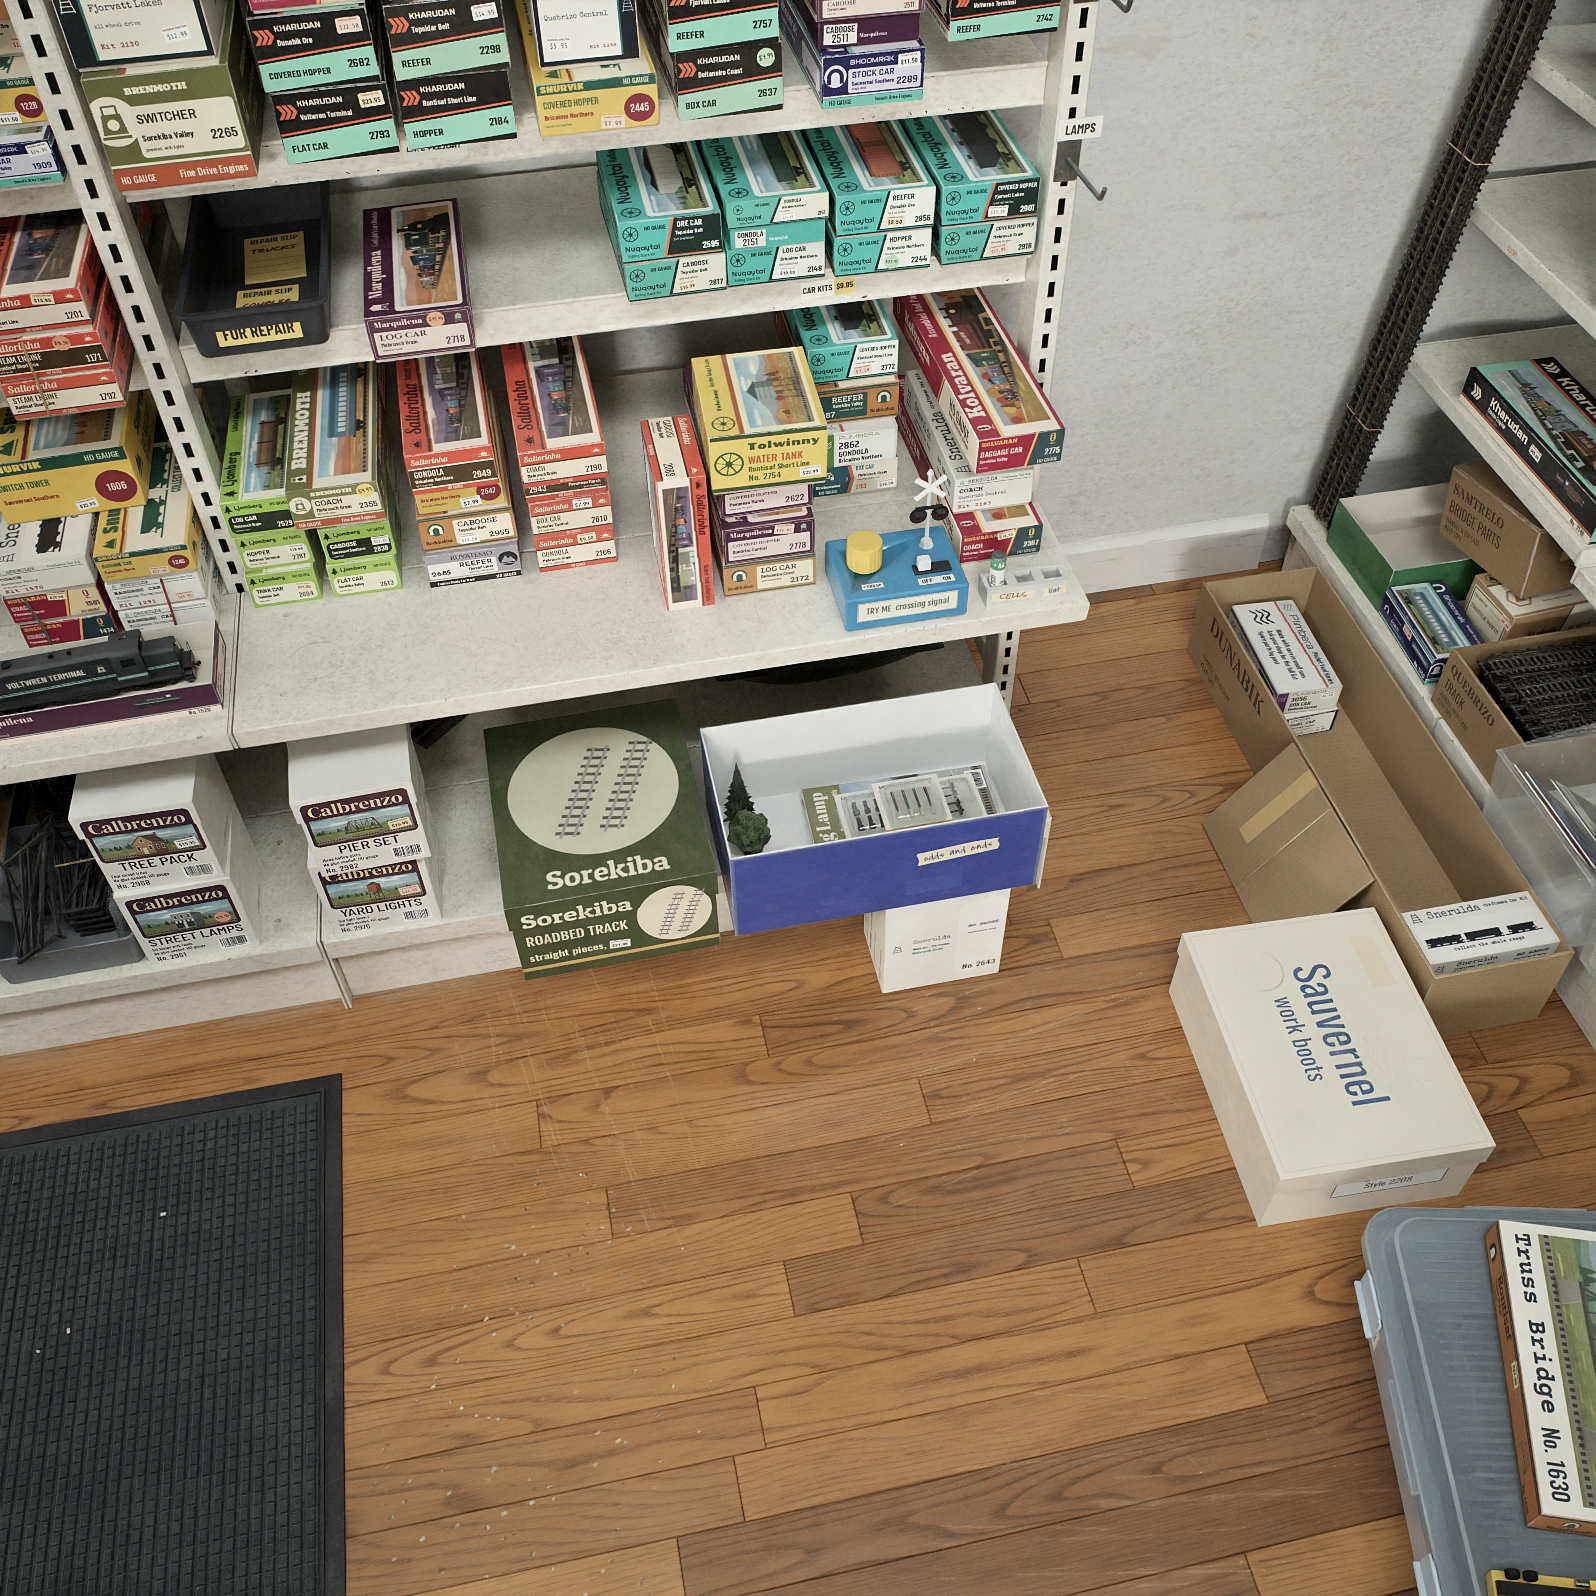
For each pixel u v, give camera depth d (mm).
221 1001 1626
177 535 1350
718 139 1359
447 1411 1360
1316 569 1956
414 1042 1626
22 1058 1617
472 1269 1451
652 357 1710
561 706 1790
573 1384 1375
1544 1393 1178
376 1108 1571
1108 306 1784
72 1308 1422
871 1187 1505
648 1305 1425
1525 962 1532
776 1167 1521
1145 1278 1437
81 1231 1475
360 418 1363
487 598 1441
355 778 1406
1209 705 1957
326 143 1152
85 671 1325
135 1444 1338
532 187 1485
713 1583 1261
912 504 1531
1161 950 1695
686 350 1712
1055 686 1984
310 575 1421
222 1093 1585
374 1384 1377
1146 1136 1539
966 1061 1601
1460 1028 1609
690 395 1449
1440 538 1984
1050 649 2033
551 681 1362
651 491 1430
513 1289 1437
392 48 1111
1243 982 1539
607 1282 1441
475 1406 1363
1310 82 1626
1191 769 1881
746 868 1441
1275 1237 1463
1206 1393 1362
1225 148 1664
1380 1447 1328
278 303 1254
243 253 1397
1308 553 2007
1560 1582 1103
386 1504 1306
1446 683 1742
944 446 1462
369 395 1388
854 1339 1400
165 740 1318
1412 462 2069
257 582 1416
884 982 1642
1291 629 1928
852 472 1518
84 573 1341
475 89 1149
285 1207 1491
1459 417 1780
